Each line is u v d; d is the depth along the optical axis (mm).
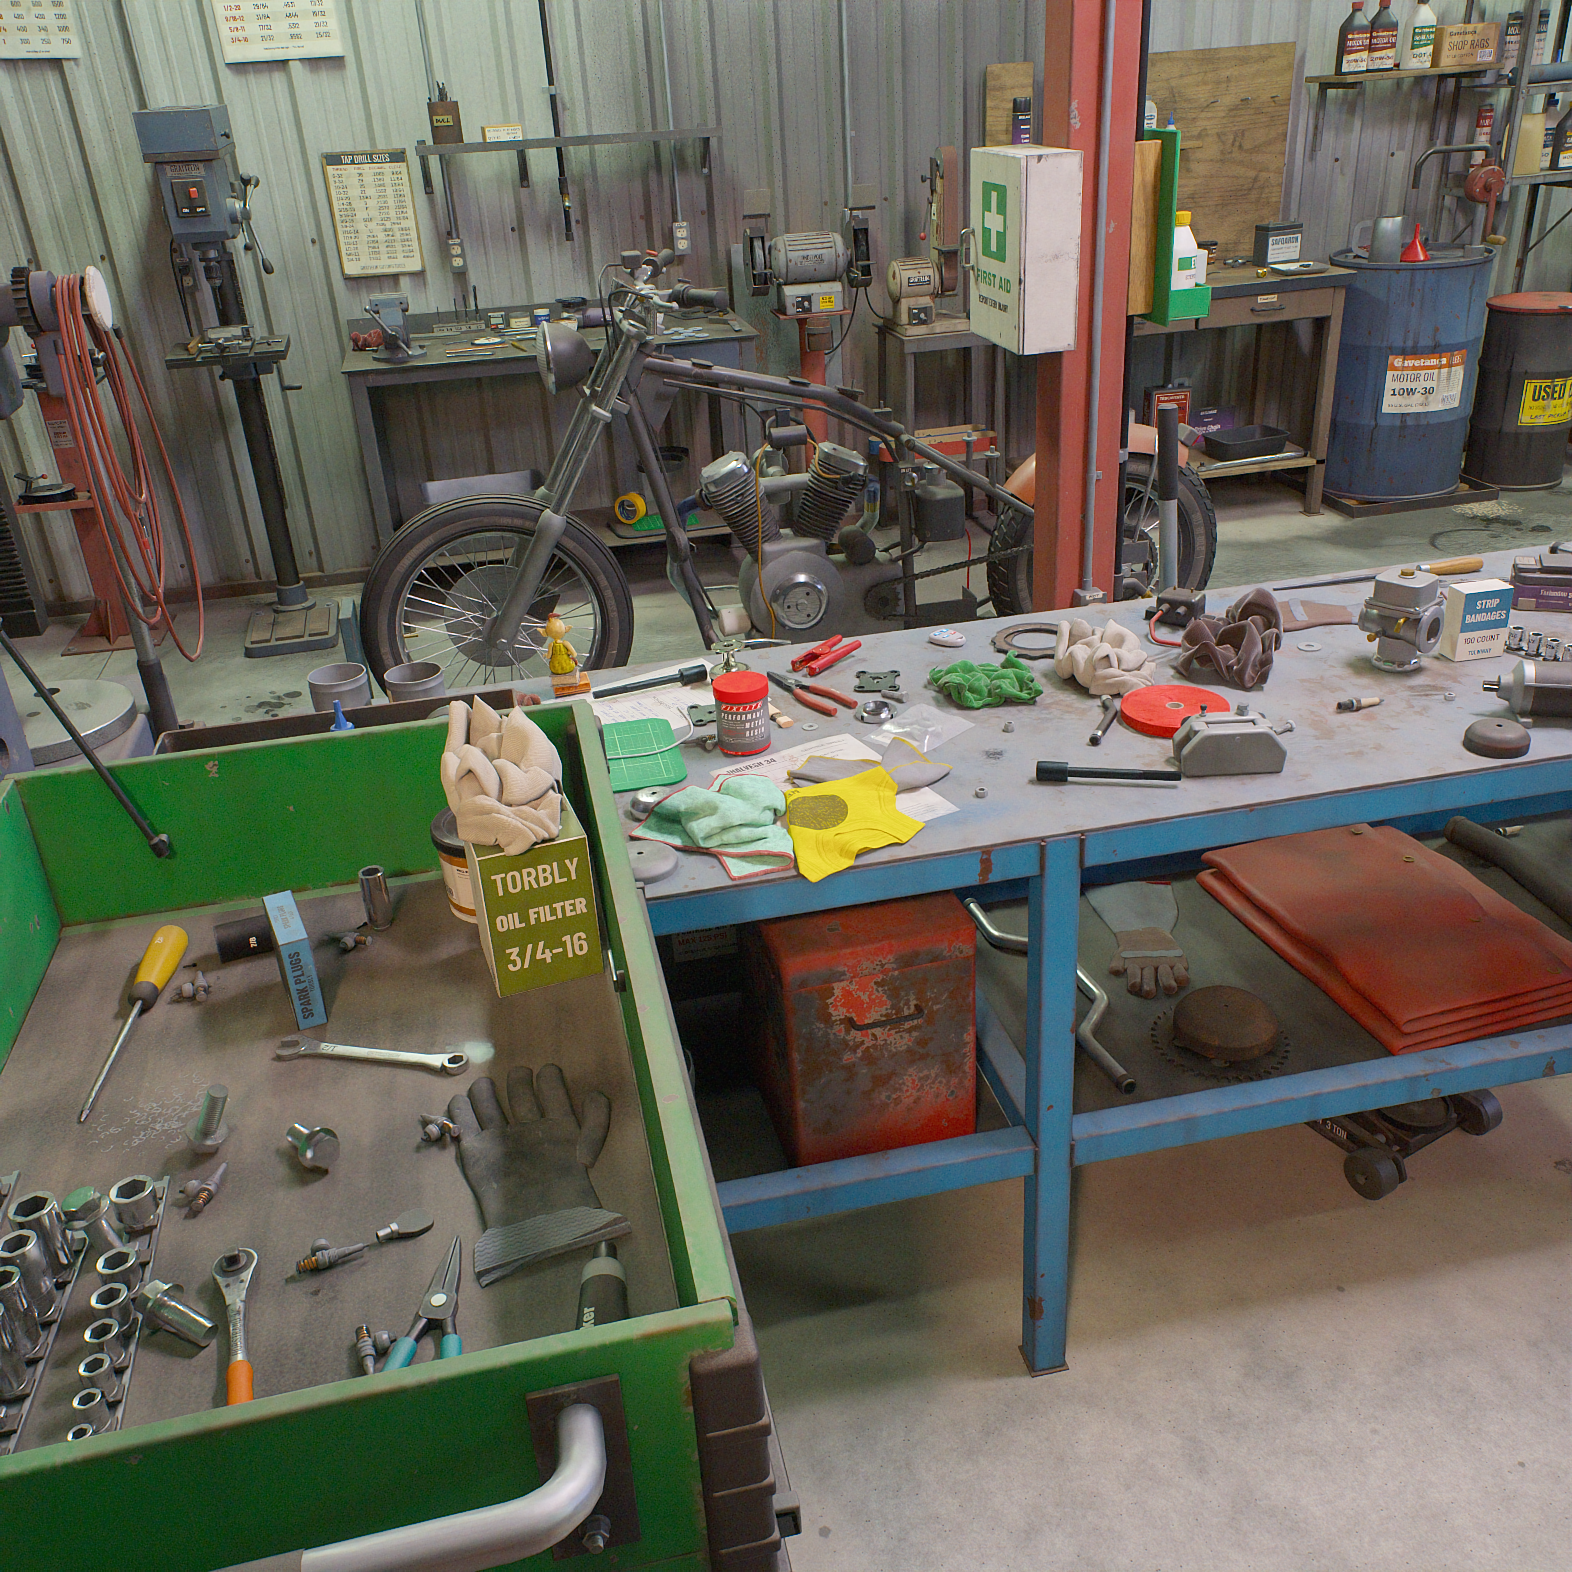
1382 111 5803
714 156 5318
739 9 5166
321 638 5027
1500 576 2480
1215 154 5675
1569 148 5619
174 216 4479
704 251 5473
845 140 5412
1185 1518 1945
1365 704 2036
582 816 1552
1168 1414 2088
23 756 1702
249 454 5060
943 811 1836
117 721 1890
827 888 1733
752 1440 797
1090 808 1823
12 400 1802
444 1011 1327
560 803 1304
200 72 4907
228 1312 1003
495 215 5273
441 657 4918
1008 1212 2455
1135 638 2168
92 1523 735
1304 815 1837
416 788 1515
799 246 5179
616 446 5675
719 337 4929
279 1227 1091
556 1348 757
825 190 5474
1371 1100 2070
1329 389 5581
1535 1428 2044
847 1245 2407
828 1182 1931
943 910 1921
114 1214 1115
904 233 5574
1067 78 2813
